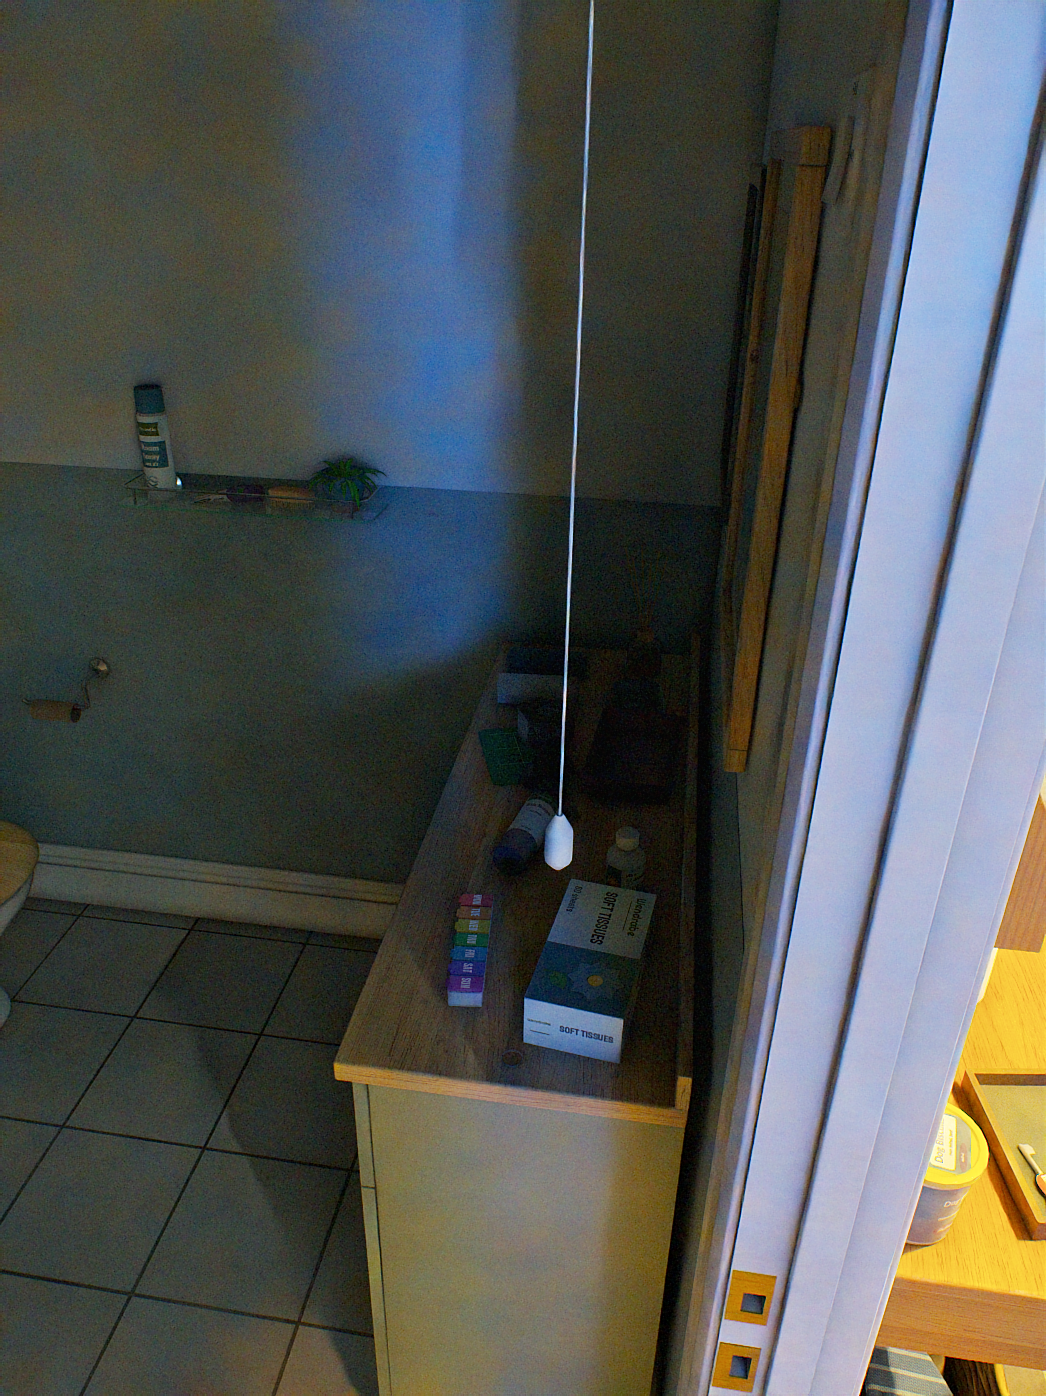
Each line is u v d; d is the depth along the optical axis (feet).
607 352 6.245
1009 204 1.444
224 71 5.855
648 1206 4.038
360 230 6.138
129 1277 6.029
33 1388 5.481
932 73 1.404
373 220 6.101
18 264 6.540
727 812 4.048
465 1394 4.843
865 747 1.864
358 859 8.333
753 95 5.522
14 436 7.090
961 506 1.622
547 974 3.978
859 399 1.633
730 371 5.636
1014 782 1.851
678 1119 3.737
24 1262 6.095
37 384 6.891
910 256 1.493
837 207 2.084
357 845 8.269
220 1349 5.680
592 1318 4.423
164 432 6.636
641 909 4.323
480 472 6.708
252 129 5.973
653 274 6.006
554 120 5.720
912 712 1.819
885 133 1.537
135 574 7.440
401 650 7.395
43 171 6.255
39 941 8.512
